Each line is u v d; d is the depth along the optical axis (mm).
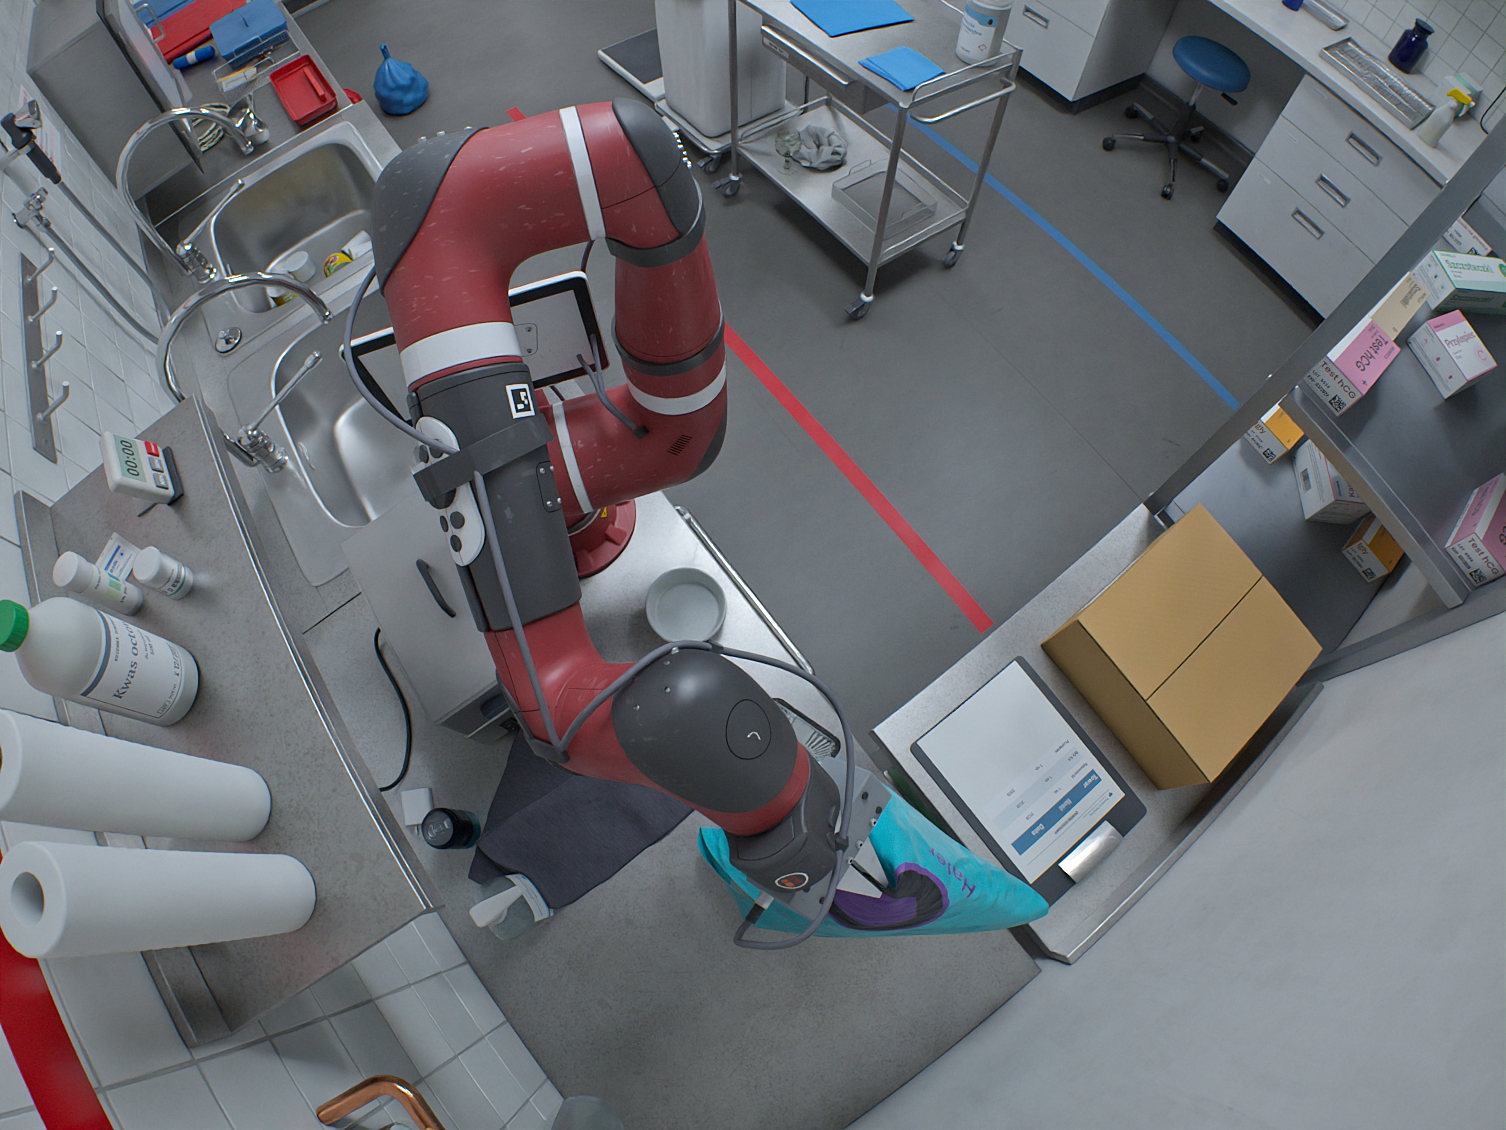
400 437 1548
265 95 1685
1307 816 753
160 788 384
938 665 2030
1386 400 866
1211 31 2538
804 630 2066
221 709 531
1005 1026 868
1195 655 969
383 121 2903
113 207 1252
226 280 905
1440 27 1726
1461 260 903
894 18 1814
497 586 514
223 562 579
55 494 638
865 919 699
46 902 251
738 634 1136
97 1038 324
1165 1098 506
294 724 529
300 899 460
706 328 680
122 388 944
